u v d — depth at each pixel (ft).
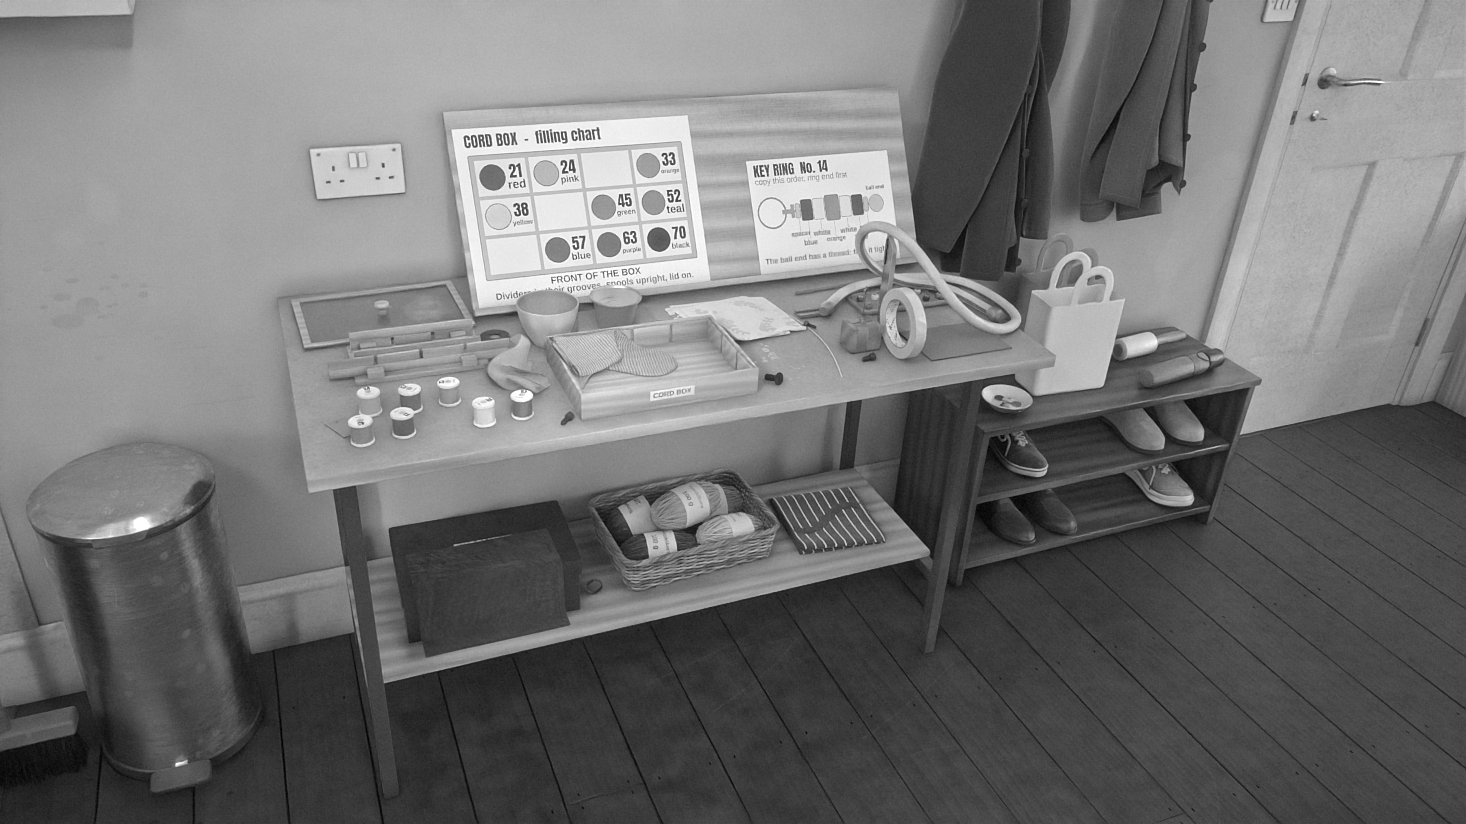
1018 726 7.171
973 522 8.767
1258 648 7.949
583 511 7.953
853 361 6.020
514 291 6.249
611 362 5.747
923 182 7.369
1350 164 9.354
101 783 6.427
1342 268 9.944
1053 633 7.972
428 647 6.500
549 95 6.429
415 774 6.587
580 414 5.329
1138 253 8.868
